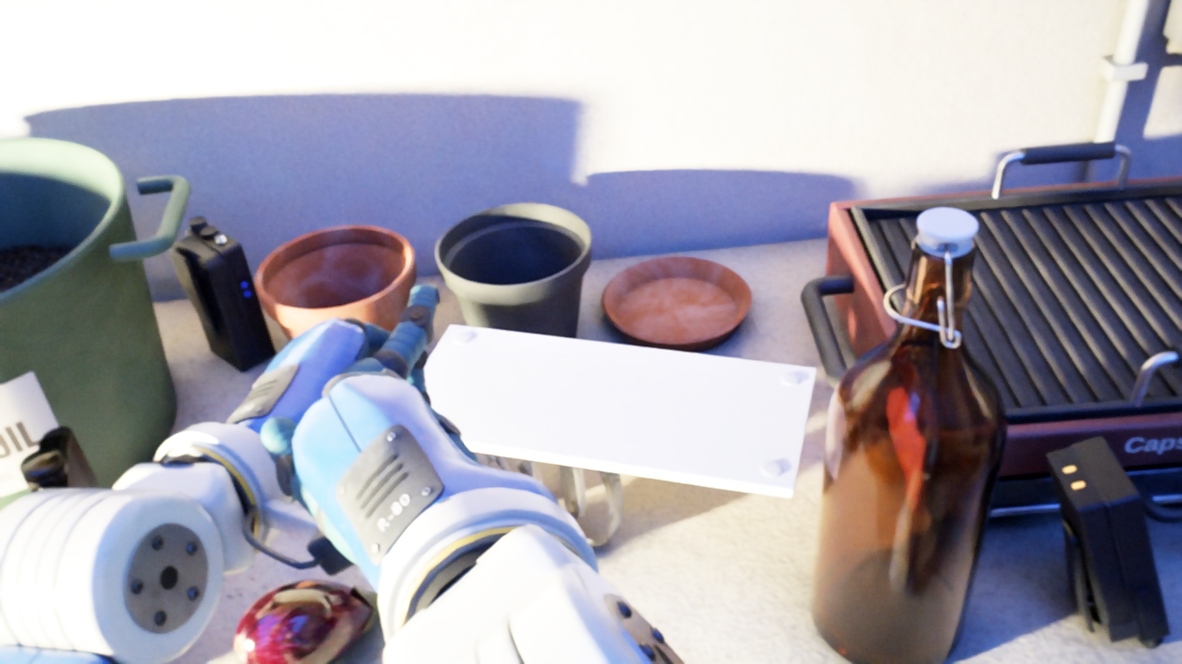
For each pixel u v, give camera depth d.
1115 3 0.904
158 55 0.864
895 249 0.822
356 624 0.645
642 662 0.240
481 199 0.968
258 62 0.874
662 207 0.989
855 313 0.819
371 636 0.674
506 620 0.259
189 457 0.470
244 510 0.470
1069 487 0.592
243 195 0.947
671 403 0.660
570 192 0.972
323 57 0.876
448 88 0.901
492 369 0.698
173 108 0.892
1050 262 0.803
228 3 0.843
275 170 0.934
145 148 0.912
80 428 0.734
